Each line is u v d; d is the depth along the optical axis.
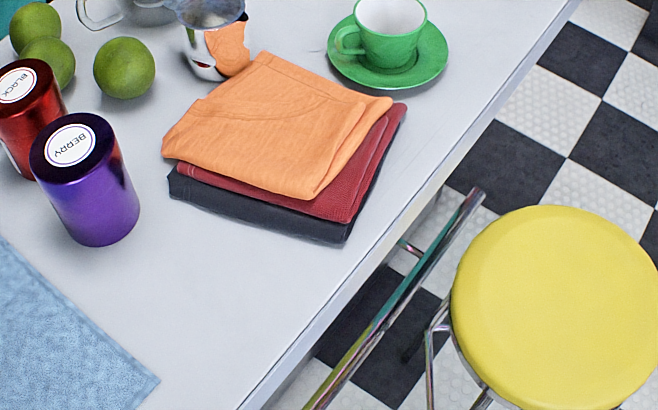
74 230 0.599
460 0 0.829
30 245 0.623
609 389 0.805
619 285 0.886
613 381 0.808
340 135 0.649
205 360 0.559
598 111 1.964
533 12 0.819
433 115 0.715
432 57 0.750
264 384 0.552
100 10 0.827
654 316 0.858
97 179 0.548
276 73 0.732
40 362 0.549
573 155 1.863
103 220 0.590
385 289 1.627
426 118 0.713
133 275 0.606
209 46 0.695
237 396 0.541
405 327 1.569
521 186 1.800
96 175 0.544
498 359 0.834
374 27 0.759
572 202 1.770
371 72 0.740
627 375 0.813
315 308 0.588
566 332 0.848
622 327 0.849
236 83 0.722
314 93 0.711
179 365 0.556
